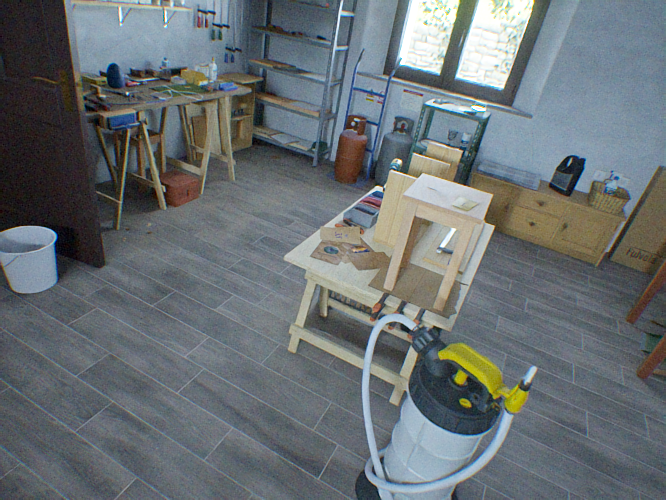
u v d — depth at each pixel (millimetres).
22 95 2075
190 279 2542
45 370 1850
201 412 1798
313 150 4465
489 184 3665
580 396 2234
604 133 3475
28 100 2078
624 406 2223
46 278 2242
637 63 3206
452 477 1321
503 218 3725
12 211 2479
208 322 2259
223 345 2138
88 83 2817
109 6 2771
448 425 1233
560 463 1867
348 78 4256
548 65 3488
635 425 2124
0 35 1961
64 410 1707
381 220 2136
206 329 2213
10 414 1657
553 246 3658
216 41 3946
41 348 1945
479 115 3544
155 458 1602
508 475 1777
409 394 1331
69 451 1573
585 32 3273
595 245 3484
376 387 2065
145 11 3199
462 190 1750
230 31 4056
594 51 3293
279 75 4584
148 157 2909
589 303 3031
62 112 2050
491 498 1679
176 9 3232
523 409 2096
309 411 1888
